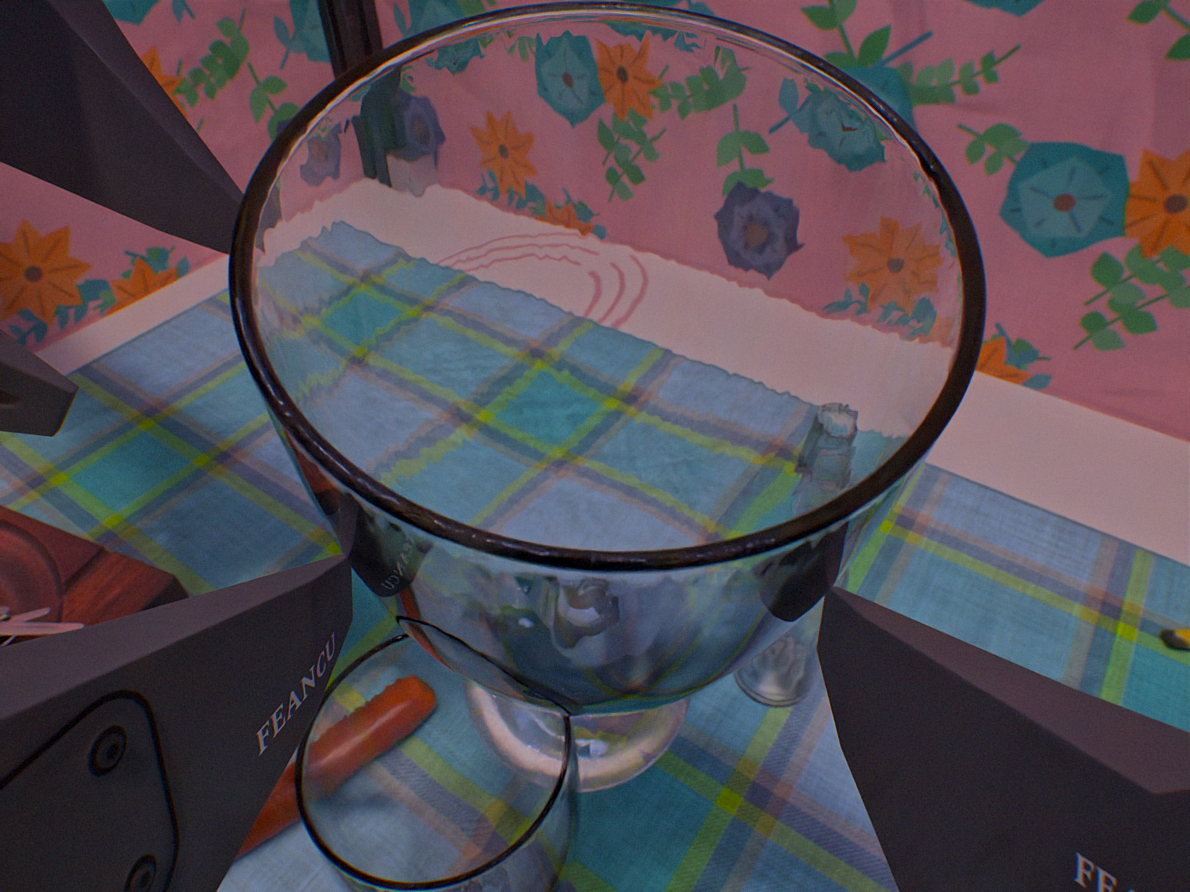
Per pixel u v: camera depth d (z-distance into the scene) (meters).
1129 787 0.054
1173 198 0.465
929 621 0.441
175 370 0.624
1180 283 0.489
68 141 0.146
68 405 0.105
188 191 0.147
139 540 0.495
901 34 0.498
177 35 0.641
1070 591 0.453
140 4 0.609
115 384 0.612
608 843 0.358
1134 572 0.462
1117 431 0.553
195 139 0.146
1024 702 0.068
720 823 0.363
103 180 0.149
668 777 0.380
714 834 0.360
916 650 0.082
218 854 0.080
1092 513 0.498
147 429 0.573
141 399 0.598
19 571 0.453
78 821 0.060
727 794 0.373
